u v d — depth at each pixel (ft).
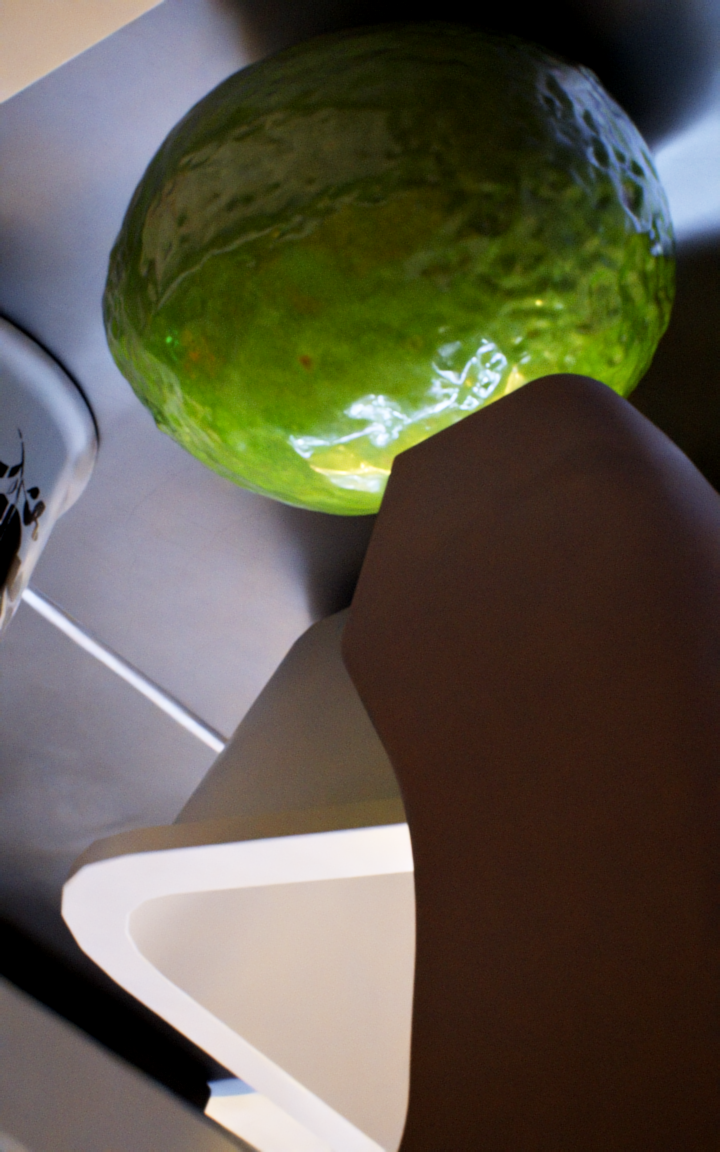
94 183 0.994
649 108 0.873
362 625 0.506
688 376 0.981
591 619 0.447
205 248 0.803
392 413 0.798
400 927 1.261
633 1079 0.359
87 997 1.668
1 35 0.678
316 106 0.794
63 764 1.406
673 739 0.404
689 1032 0.358
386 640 0.493
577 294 0.787
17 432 1.083
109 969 1.166
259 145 0.799
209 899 1.177
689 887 0.377
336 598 1.185
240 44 0.908
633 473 0.488
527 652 0.452
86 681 1.322
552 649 0.447
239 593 1.207
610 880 0.389
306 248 0.784
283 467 0.831
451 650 0.472
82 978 1.644
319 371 0.794
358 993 1.240
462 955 0.399
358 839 0.989
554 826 0.407
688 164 0.889
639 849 0.390
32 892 1.558
